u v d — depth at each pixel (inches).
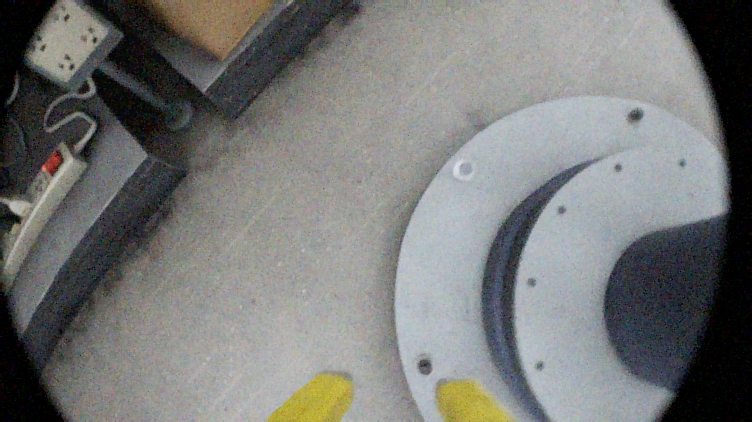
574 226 11.20
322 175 19.14
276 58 19.99
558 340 10.50
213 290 18.71
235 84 18.85
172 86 22.56
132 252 20.18
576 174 11.63
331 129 19.69
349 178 18.83
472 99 18.66
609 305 10.15
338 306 17.38
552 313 10.72
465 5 20.11
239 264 18.79
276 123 20.40
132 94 23.13
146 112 22.47
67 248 16.76
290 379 16.94
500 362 12.41
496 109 18.30
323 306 17.50
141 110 22.60
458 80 19.05
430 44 19.87
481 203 15.53
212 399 17.34
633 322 8.75
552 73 18.21
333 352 16.91
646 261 8.97
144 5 16.94
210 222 19.67
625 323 9.17
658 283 7.96
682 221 10.52
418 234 15.70
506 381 12.96
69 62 12.61
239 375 17.41
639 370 8.97
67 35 11.76
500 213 15.29
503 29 19.32
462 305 14.69
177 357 18.19
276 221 18.99
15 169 19.17
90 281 19.29
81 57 12.94
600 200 11.23
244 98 20.19
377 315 16.96
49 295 16.90
